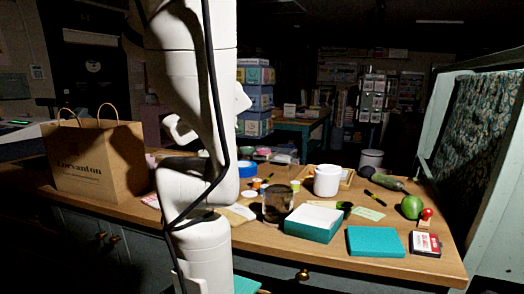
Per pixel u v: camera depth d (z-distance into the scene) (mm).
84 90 3162
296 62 10383
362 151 3079
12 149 1206
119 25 3413
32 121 1346
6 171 1067
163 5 240
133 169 876
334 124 4437
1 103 2380
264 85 2507
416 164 1748
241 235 698
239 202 861
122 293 1007
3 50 2327
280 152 3015
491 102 929
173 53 249
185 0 230
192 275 406
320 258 620
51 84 2762
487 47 5543
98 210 826
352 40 6099
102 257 962
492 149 835
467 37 4589
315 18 3950
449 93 1561
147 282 923
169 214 361
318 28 4789
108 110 3529
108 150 768
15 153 1220
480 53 6606
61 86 2868
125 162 842
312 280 673
